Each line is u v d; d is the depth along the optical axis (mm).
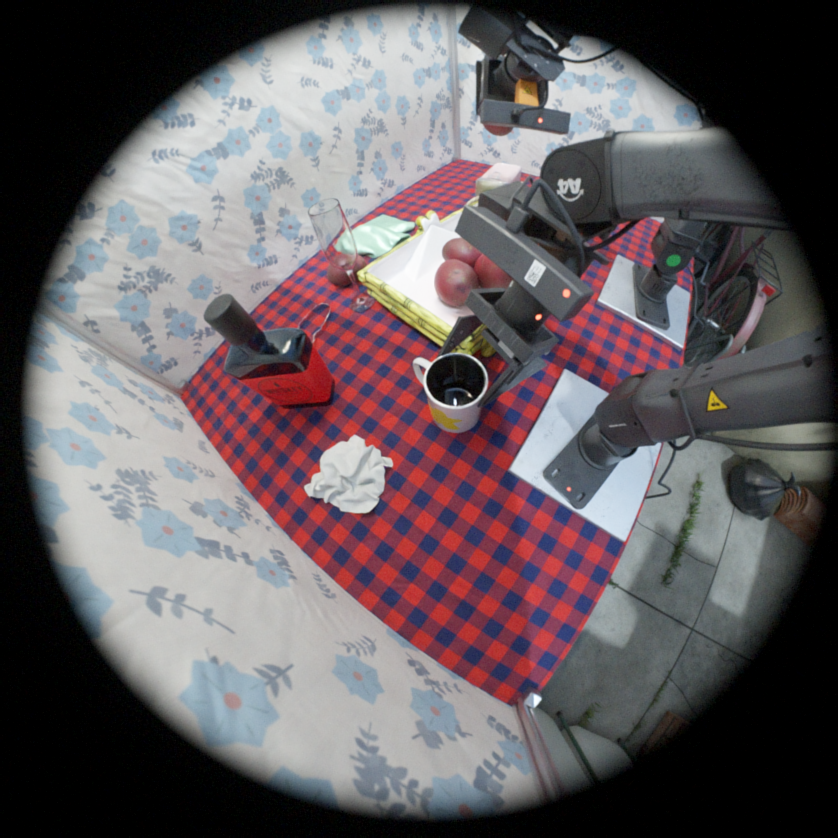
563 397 398
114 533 129
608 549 319
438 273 413
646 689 716
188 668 95
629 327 456
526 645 284
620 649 819
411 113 559
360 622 280
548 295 172
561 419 385
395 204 697
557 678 812
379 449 409
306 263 620
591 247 188
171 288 387
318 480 378
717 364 157
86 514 116
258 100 296
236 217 419
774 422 109
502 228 177
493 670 274
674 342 420
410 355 471
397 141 597
